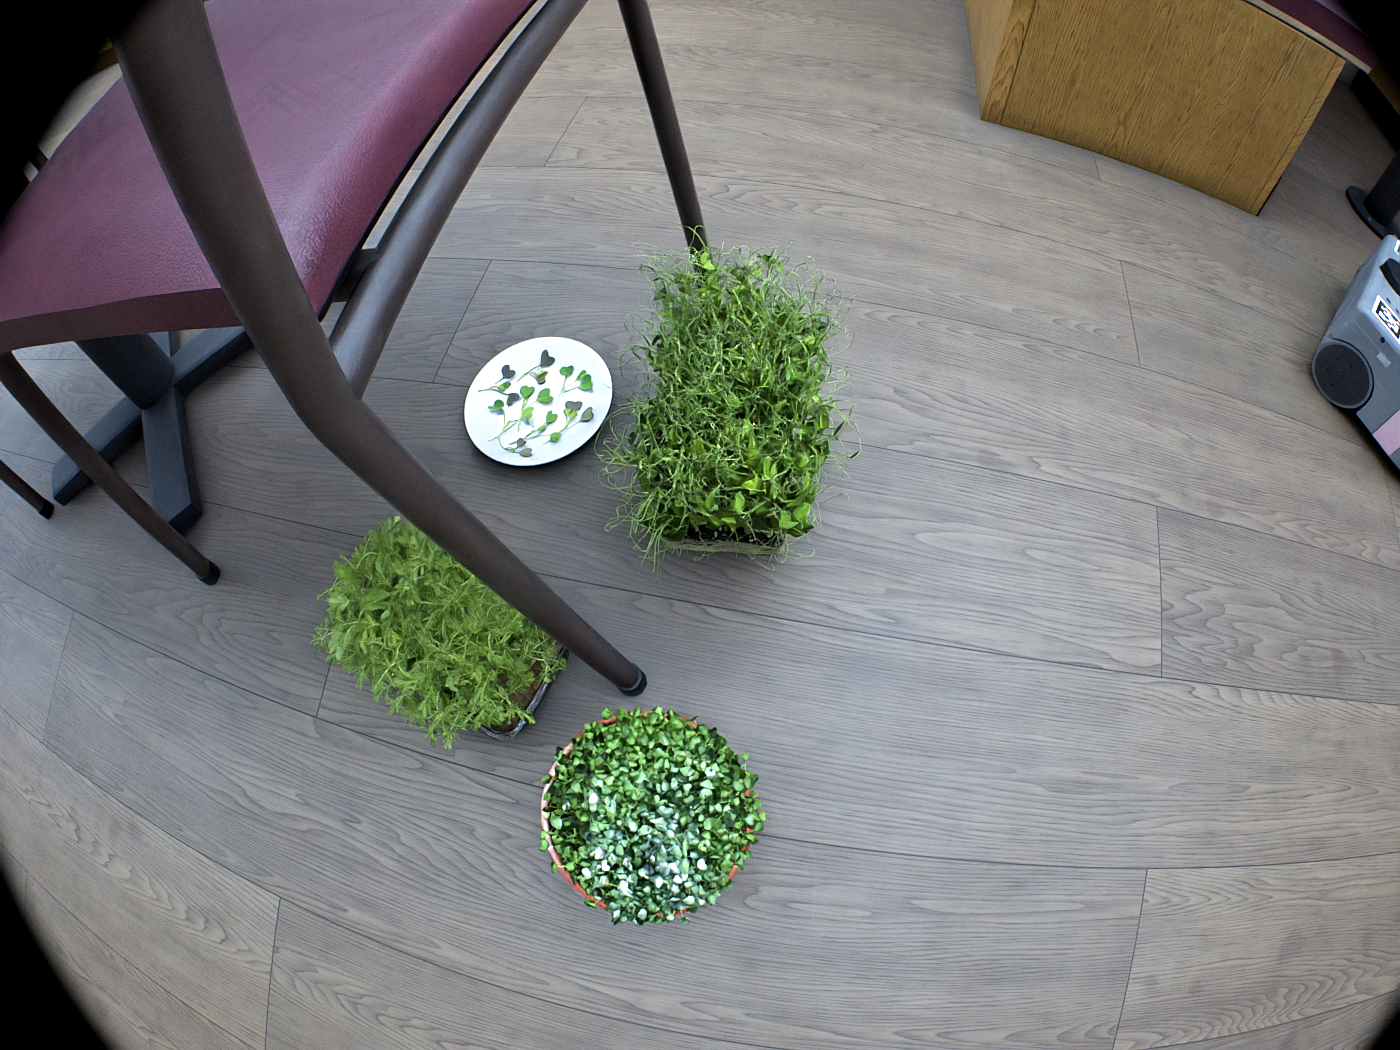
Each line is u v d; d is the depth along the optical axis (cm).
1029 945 50.6
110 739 54.7
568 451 65.6
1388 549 64.8
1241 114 72.0
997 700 59.0
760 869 53.7
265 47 26.4
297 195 19.9
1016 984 49.3
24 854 47.3
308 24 27.0
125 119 25.6
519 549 63.9
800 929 51.8
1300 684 58.7
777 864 53.9
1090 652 60.5
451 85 25.9
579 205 81.3
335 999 47.2
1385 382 62.5
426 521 28.8
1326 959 46.6
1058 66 77.6
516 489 66.2
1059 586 63.0
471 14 25.8
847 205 81.4
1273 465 68.7
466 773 56.2
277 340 17.1
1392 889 48.4
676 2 105.2
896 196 82.4
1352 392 68.5
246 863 51.4
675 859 42.0
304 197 19.9
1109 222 82.9
